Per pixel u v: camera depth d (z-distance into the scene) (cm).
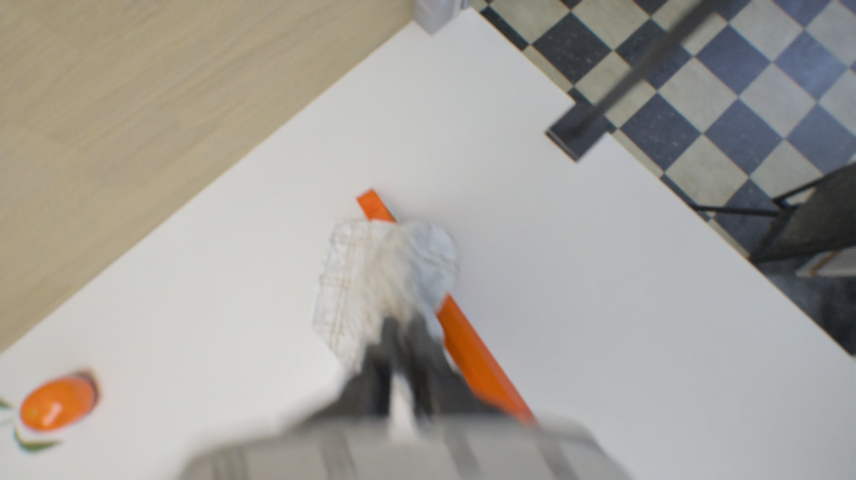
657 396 34.3
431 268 24.3
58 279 30.2
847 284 83.9
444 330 23.5
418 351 10.7
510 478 5.3
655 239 37.1
